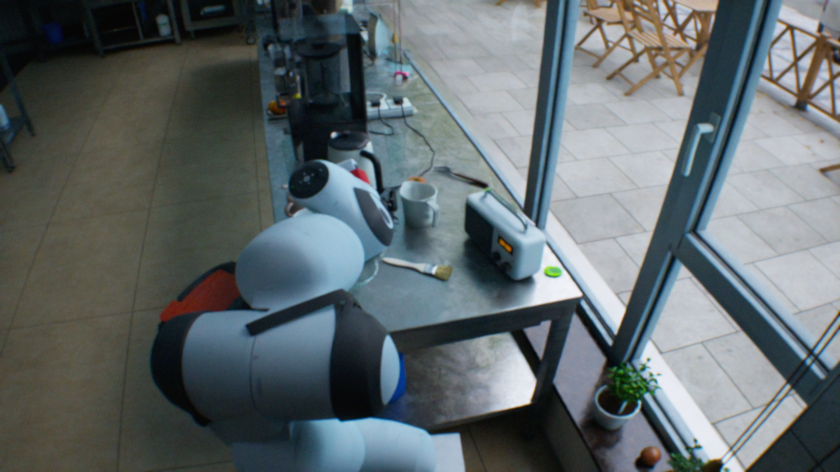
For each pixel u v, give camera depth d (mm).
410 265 1509
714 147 1151
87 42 5988
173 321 492
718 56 1097
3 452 1827
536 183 2179
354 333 471
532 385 1818
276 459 479
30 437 1893
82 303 2515
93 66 5256
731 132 1125
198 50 5445
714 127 1121
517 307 1391
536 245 1382
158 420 2003
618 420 1530
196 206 3171
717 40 1087
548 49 1845
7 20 5602
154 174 3471
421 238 1616
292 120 1914
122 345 2309
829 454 600
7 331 2345
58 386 2106
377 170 1620
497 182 1851
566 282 1460
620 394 1531
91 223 3046
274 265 510
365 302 1409
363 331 476
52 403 2034
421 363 1902
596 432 1596
